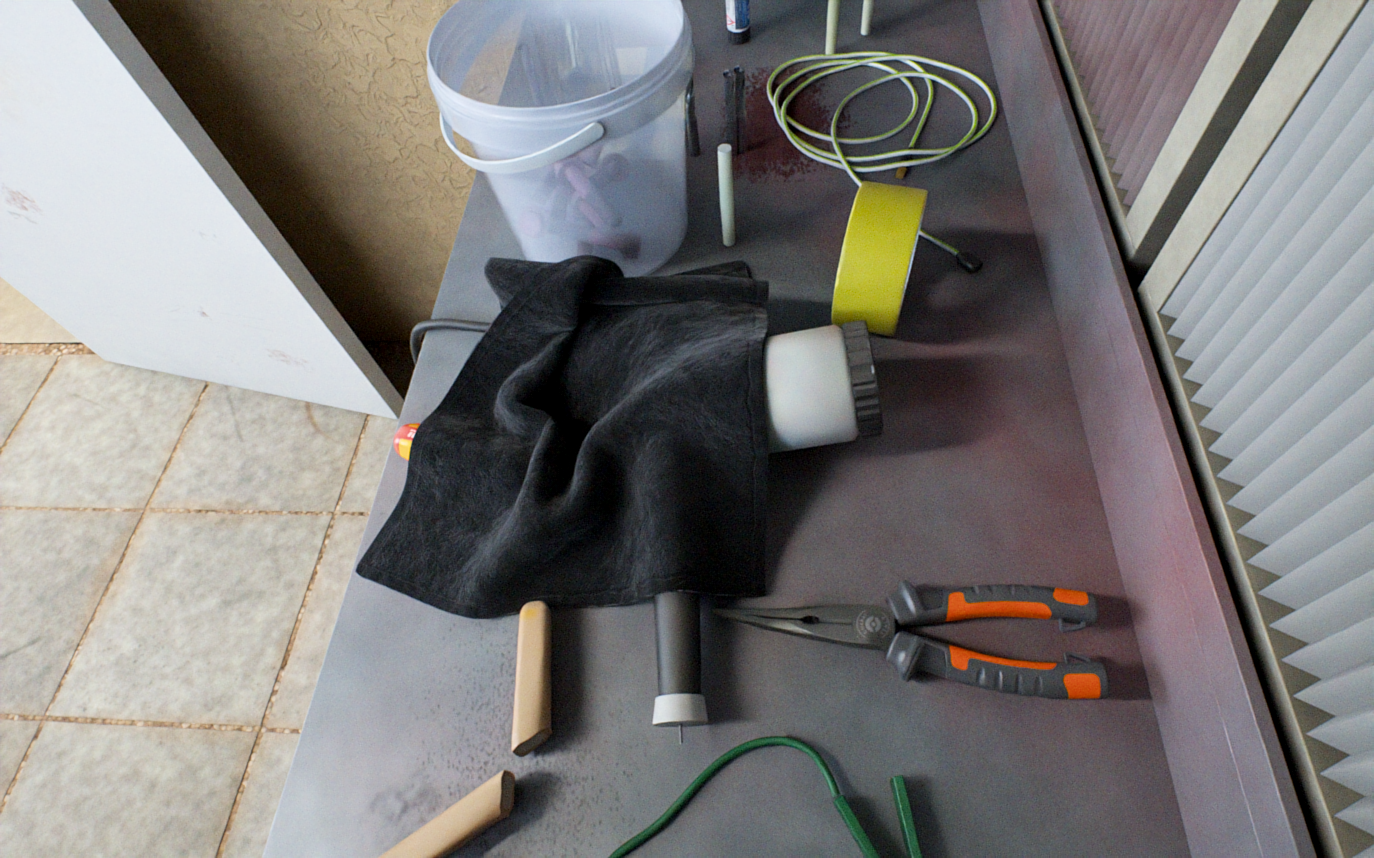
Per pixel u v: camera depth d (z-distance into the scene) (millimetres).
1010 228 661
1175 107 466
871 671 472
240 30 1098
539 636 476
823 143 741
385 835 446
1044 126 633
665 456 507
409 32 1085
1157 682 443
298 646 1351
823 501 537
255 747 1267
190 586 1433
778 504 538
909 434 560
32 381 1745
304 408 1637
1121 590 485
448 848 418
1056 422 555
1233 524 402
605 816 441
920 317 617
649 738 462
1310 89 346
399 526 550
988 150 716
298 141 1260
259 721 1286
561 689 482
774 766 448
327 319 1328
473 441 552
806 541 522
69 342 1820
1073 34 632
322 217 1404
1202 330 438
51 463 1614
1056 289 604
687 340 544
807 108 771
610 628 501
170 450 1607
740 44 842
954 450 549
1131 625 473
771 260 664
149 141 1020
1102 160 558
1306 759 342
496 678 489
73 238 1301
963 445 551
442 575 526
